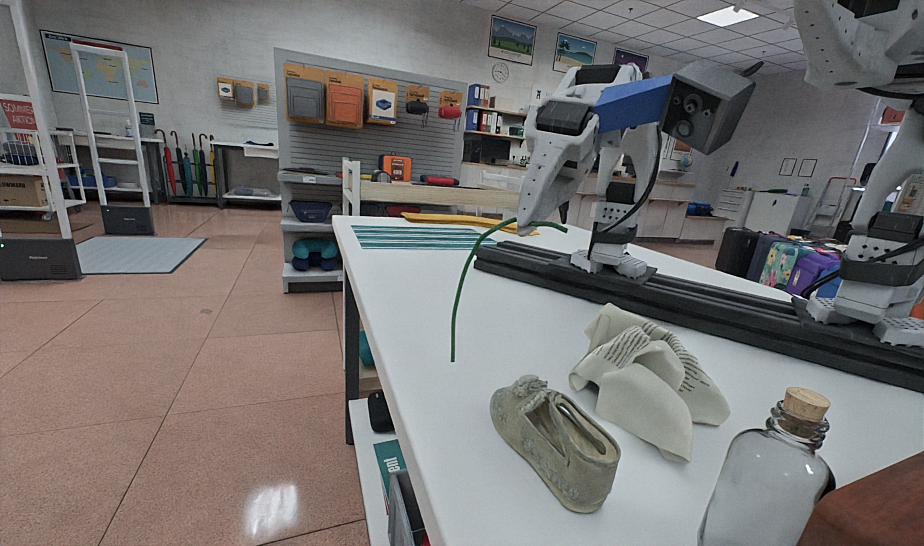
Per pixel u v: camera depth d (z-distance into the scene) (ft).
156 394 4.676
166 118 16.485
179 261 9.456
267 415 4.513
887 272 1.220
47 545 2.906
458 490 0.740
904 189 15.717
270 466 3.812
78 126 15.554
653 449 0.907
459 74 20.309
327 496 3.549
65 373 4.891
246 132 17.687
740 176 27.760
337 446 4.154
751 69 0.862
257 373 5.300
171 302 7.211
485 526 0.672
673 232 19.583
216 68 16.569
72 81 15.073
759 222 25.350
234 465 3.781
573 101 0.889
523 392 0.853
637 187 1.613
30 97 6.715
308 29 17.320
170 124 16.597
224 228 13.359
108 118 15.808
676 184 18.474
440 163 9.443
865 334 1.372
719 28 19.190
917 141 1.173
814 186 23.714
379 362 1.227
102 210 10.876
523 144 22.898
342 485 3.681
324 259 8.536
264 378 5.205
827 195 23.132
